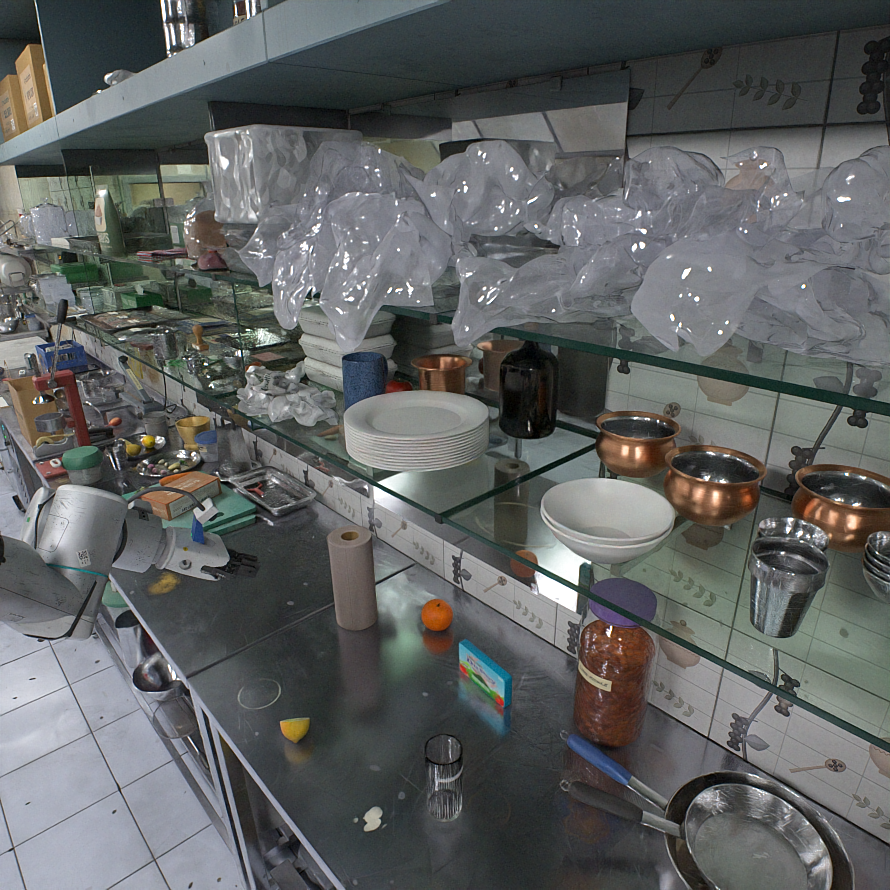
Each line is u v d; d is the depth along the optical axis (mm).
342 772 1118
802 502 801
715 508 819
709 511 823
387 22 719
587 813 1032
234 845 1613
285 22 856
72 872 1771
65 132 1791
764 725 1092
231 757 1410
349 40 801
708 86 877
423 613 1471
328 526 1960
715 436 1020
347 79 1081
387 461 1003
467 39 810
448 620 1464
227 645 1443
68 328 4480
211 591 1643
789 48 787
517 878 932
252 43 932
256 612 1559
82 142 1988
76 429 2395
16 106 2473
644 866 943
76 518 849
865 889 889
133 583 1679
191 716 2349
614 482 852
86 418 2959
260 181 1070
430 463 993
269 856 1724
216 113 1275
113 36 1868
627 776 1027
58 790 2034
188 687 1364
